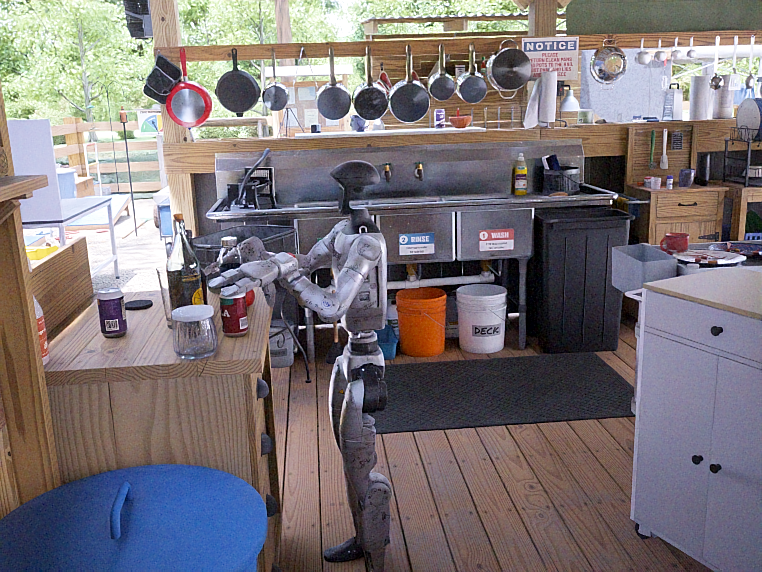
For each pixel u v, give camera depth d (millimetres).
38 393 1698
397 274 5059
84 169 12391
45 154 5238
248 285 1866
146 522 1452
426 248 4267
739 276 2413
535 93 4649
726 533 2215
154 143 12395
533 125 4665
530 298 4687
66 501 1556
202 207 4834
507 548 2554
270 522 2143
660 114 7446
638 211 4607
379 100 4568
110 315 1941
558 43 4640
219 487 1601
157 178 15274
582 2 4814
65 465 1810
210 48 4462
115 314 1945
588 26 4852
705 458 2245
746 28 4948
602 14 4842
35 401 1702
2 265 1624
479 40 4593
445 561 2494
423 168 4696
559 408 3652
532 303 4689
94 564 1336
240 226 4003
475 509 2801
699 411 2241
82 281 2329
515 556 2508
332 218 4183
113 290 1968
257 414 1917
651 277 2779
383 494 2217
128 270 7102
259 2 24338
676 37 4698
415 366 4286
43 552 1379
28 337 1666
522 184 4705
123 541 1396
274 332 4283
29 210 5321
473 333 4454
